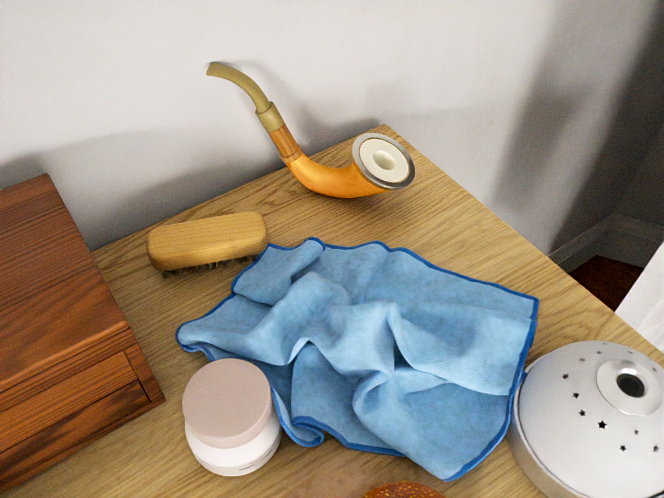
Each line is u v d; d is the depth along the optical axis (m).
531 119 0.826
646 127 1.121
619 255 1.434
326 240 0.489
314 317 0.400
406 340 0.397
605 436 0.315
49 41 0.374
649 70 0.955
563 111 0.868
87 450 0.369
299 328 0.398
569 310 0.443
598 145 1.037
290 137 0.487
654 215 1.329
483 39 0.640
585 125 0.948
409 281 0.456
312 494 0.352
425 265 0.466
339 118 0.586
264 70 0.491
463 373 0.379
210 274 0.464
